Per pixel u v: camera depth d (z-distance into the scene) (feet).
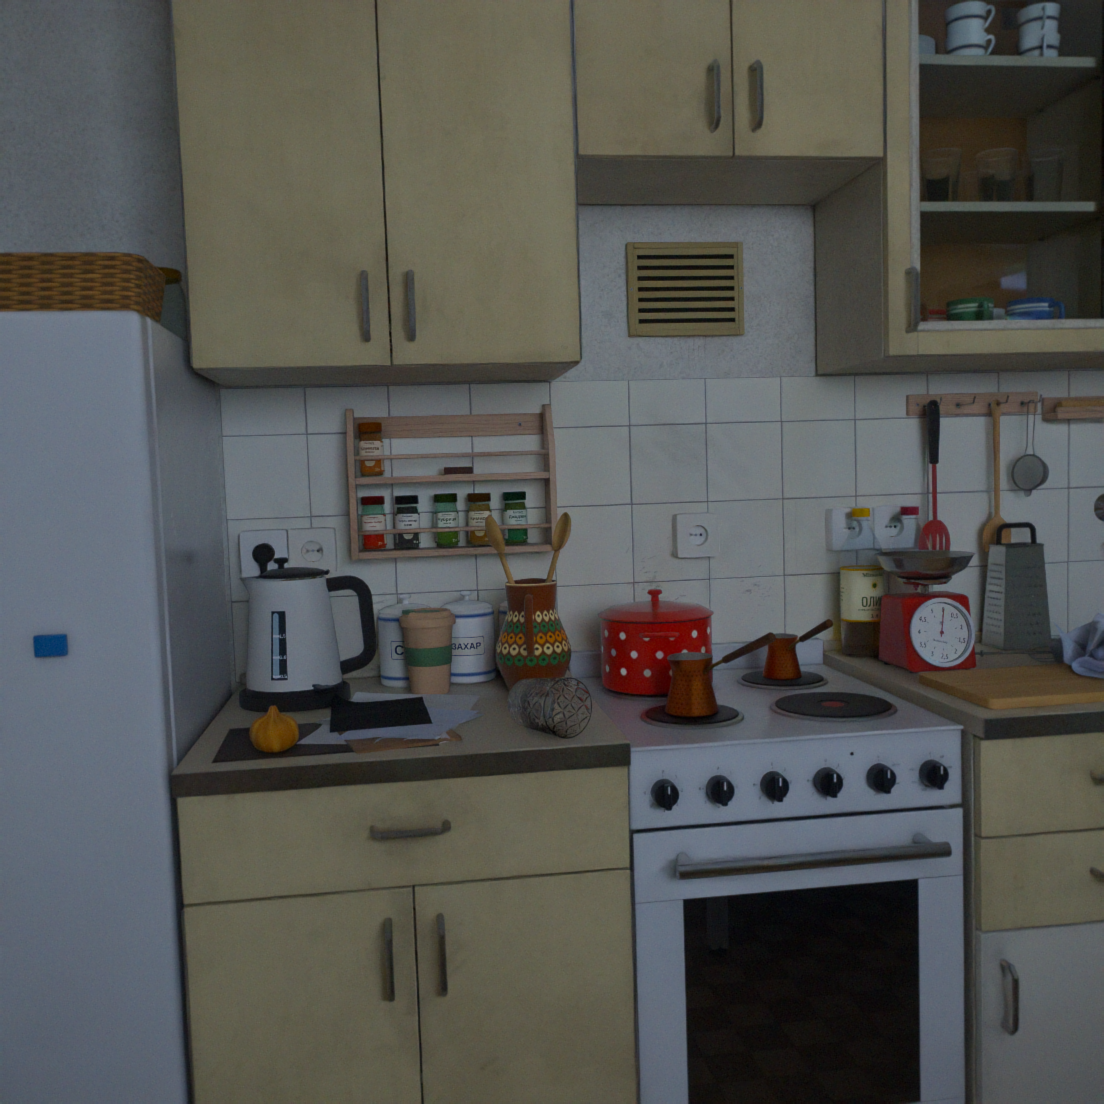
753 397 6.818
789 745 5.072
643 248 6.626
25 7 6.097
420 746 4.837
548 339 5.585
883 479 6.974
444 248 5.480
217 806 4.607
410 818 4.726
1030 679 5.610
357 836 4.699
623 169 5.826
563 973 4.871
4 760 4.502
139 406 4.486
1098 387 7.138
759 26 5.627
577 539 6.722
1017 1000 5.061
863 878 5.148
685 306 6.687
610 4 5.513
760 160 5.747
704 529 6.770
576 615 6.754
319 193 5.377
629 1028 4.932
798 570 6.936
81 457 4.463
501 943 4.821
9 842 4.527
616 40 5.529
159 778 4.597
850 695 5.794
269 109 5.318
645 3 5.537
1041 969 5.202
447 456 6.344
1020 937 5.175
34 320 4.402
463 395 6.564
